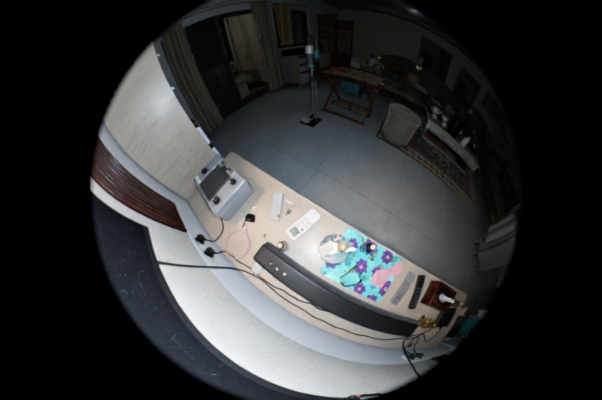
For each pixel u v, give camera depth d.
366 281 0.406
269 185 0.614
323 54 1.999
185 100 0.985
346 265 0.444
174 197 0.480
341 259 0.417
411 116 1.006
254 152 1.423
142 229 0.096
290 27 1.137
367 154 1.324
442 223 0.912
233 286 0.332
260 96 2.180
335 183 1.188
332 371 0.093
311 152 1.363
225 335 0.111
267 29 0.946
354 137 1.447
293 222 0.532
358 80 0.983
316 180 1.212
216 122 1.623
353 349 0.228
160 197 0.304
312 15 1.095
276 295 0.404
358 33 1.803
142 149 0.235
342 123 1.576
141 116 0.156
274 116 1.736
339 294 0.349
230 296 0.248
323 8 0.916
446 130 0.948
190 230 0.410
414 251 0.853
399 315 0.283
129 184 0.136
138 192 0.174
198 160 0.574
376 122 1.595
